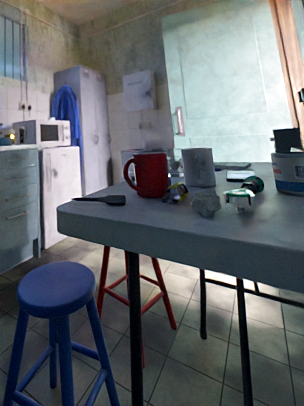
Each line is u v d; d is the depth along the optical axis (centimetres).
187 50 206.2
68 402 57.2
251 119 177.8
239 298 52.1
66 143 238.9
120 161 301.0
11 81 249.4
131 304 48.4
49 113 288.7
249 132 177.6
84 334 106.4
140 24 302.0
